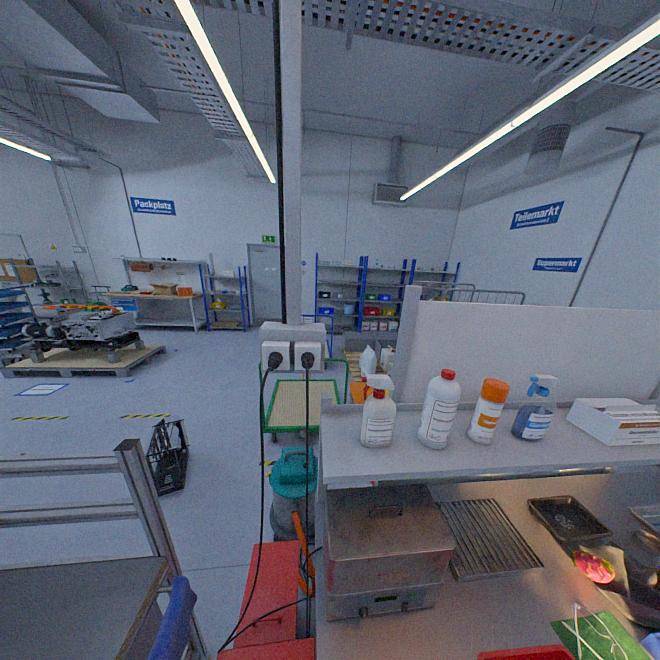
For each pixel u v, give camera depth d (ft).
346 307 19.040
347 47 5.277
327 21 4.987
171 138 15.378
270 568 3.408
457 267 18.598
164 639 2.053
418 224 19.014
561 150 9.008
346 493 2.259
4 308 11.118
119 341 11.675
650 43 4.994
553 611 2.253
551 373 3.108
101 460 1.995
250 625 2.782
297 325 2.264
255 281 19.198
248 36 9.514
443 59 10.002
